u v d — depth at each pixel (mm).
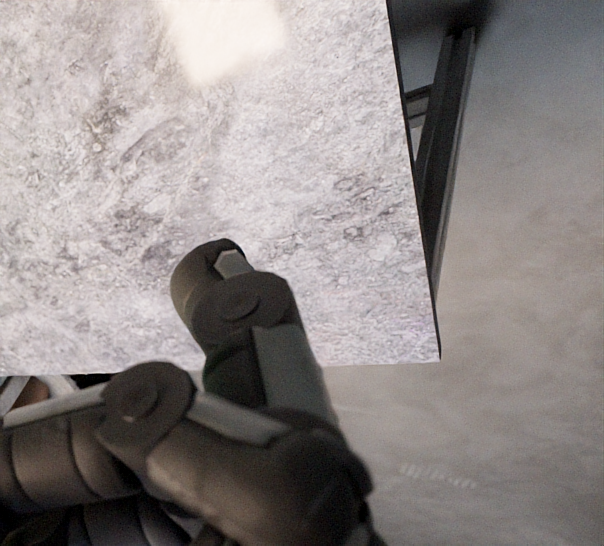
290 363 76
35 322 810
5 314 831
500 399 1423
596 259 1039
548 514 1713
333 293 518
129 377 76
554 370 1279
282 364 76
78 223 597
